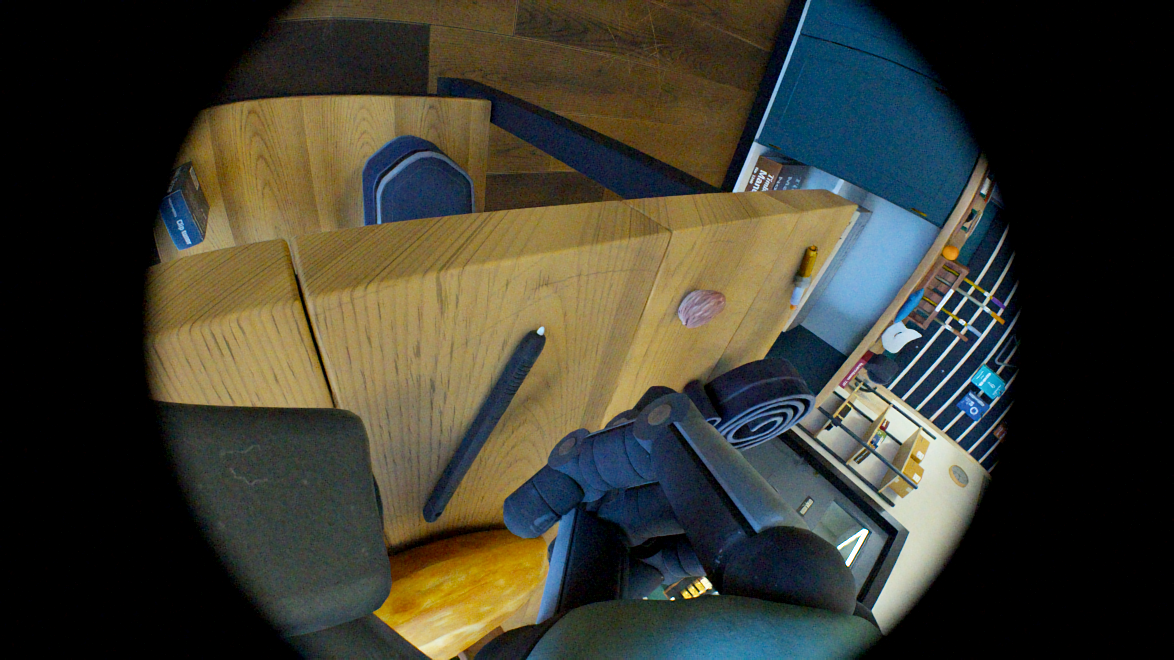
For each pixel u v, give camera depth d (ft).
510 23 2.504
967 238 4.218
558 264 0.473
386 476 0.517
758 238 0.801
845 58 3.547
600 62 3.116
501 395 0.526
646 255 0.580
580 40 2.887
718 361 1.181
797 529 0.171
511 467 0.739
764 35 4.045
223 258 0.326
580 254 0.487
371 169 1.799
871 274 5.273
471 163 2.303
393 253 0.388
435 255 0.400
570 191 3.806
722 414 1.075
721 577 0.182
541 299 0.493
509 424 0.635
